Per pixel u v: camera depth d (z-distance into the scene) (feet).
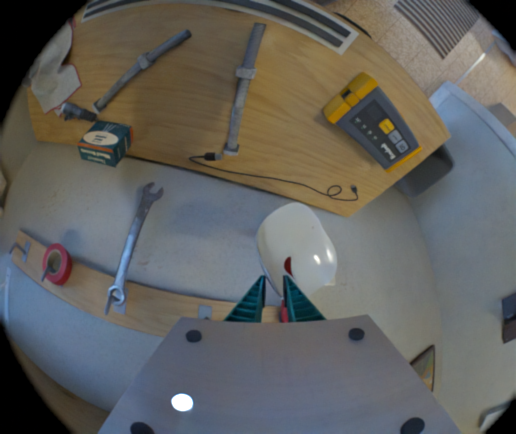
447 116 2.185
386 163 0.892
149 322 0.621
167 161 1.014
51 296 0.361
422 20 0.913
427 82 2.194
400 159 0.854
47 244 0.442
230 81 0.633
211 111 0.761
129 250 0.667
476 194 1.742
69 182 0.649
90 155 0.598
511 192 1.045
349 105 0.633
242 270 1.026
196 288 0.860
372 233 1.827
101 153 0.612
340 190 1.278
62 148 0.645
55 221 0.521
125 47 0.324
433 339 1.599
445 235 2.270
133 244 0.691
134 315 0.598
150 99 0.630
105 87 0.461
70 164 0.678
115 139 0.642
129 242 0.683
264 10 0.336
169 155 0.974
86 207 0.691
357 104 0.621
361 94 0.572
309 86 0.662
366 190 1.276
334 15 0.343
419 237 2.587
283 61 0.560
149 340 0.615
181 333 0.178
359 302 1.302
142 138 0.827
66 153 0.666
